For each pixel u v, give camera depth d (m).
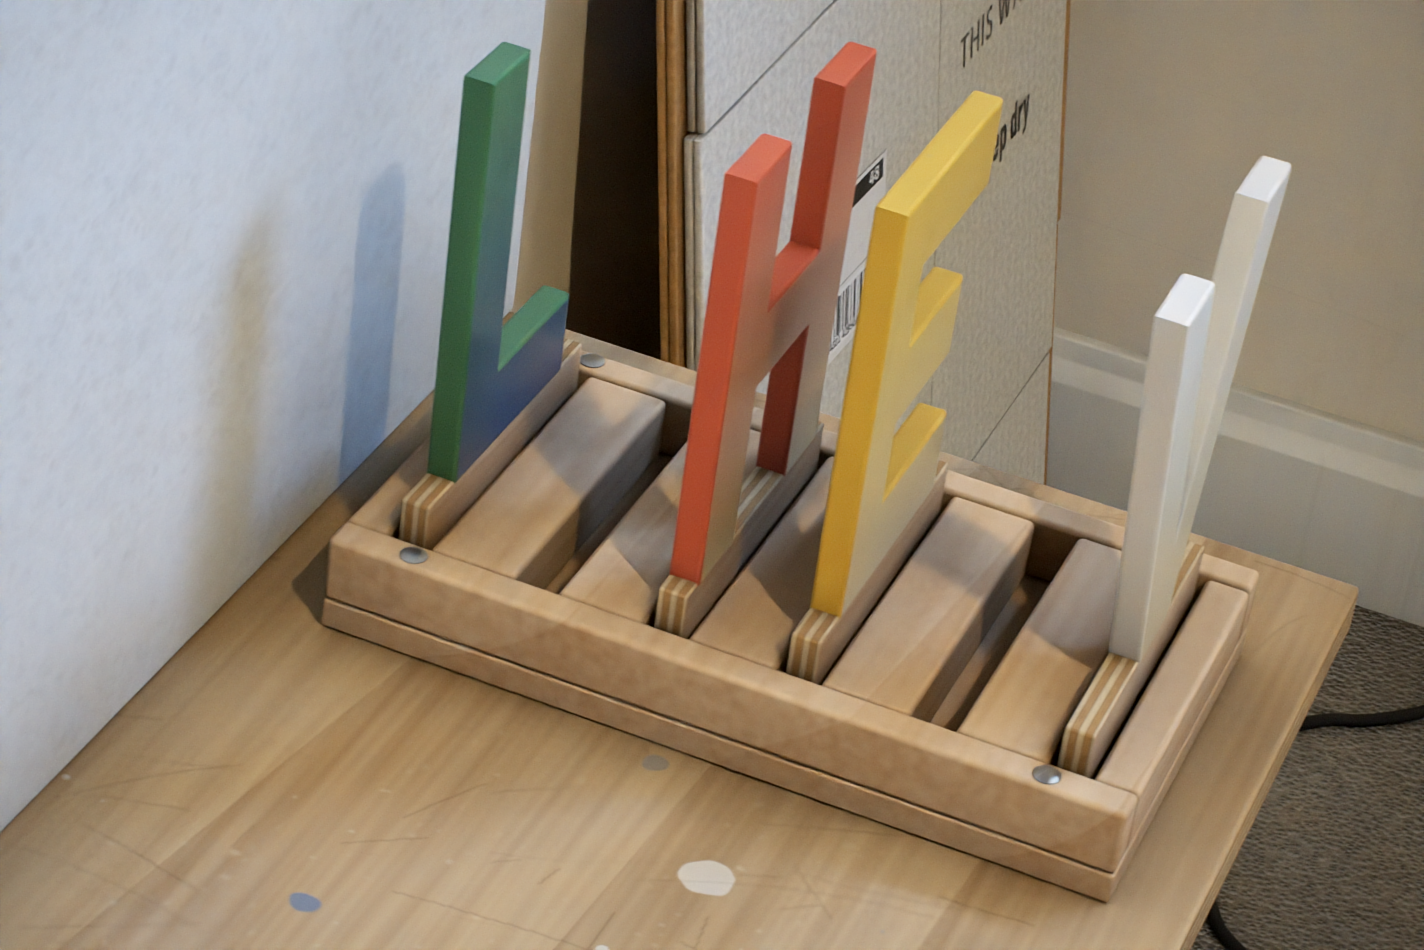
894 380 1.074
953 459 1.264
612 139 1.451
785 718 1.090
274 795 1.073
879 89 1.526
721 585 1.134
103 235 0.988
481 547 1.132
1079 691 1.107
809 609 1.125
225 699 1.107
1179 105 1.869
